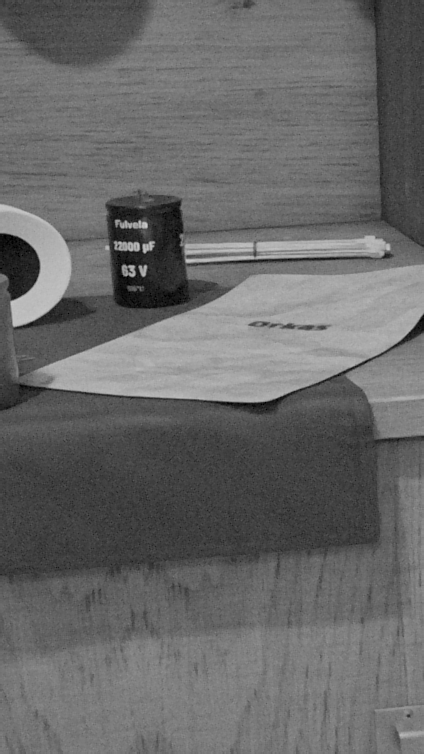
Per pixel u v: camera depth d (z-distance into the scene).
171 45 1.208
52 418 0.803
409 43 1.134
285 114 1.234
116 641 0.855
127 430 0.801
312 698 0.879
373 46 1.226
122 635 0.854
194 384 0.848
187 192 1.244
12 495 0.800
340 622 0.866
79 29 1.197
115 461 0.802
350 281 1.007
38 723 0.864
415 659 0.878
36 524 0.806
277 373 0.862
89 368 0.886
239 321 0.974
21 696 0.858
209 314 0.992
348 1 1.213
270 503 0.816
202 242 1.217
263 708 0.877
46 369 0.884
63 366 0.889
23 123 1.214
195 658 0.863
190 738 0.878
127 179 1.236
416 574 0.863
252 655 0.866
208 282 1.087
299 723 0.882
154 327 0.962
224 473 0.809
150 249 1.005
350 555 0.855
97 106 1.216
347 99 1.236
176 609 0.853
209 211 1.251
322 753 0.890
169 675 0.864
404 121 1.170
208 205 1.249
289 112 1.234
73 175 1.230
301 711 0.880
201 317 0.985
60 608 0.845
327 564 0.855
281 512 0.818
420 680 0.883
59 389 0.857
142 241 1.004
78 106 1.214
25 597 0.841
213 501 0.813
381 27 1.205
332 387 0.830
